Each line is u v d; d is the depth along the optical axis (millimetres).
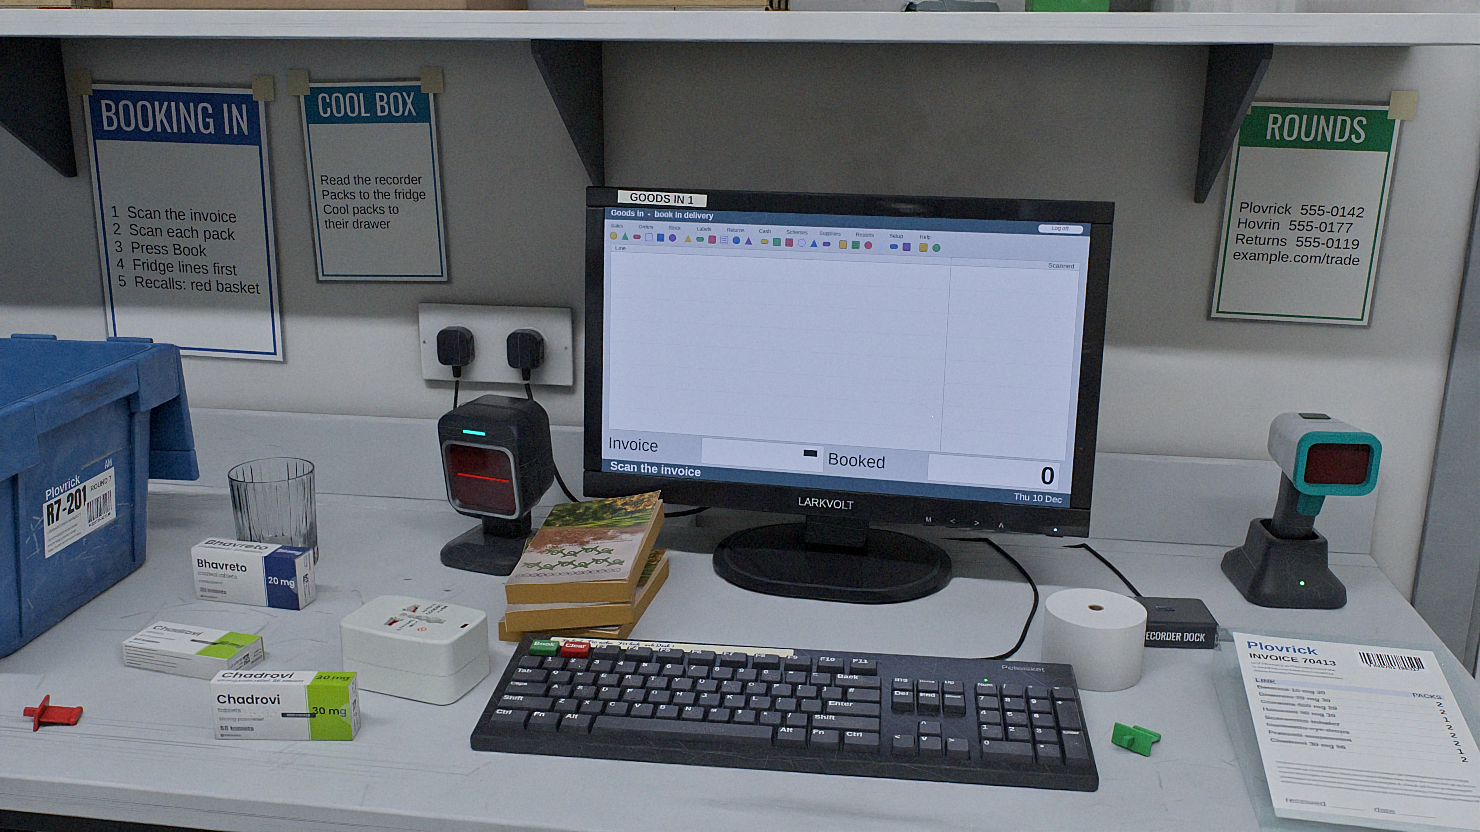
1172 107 1264
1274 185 1266
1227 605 1206
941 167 1312
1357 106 1237
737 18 1051
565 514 1230
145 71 1410
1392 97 1229
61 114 1419
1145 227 1298
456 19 1085
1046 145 1291
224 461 1498
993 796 894
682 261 1220
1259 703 966
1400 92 1227
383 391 1468
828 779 913
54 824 961
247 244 1442
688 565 1291
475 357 1428
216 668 1043
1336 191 1259
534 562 1135
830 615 1179
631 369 1248
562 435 1427
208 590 1197
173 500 1465
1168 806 883
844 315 1196
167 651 1053
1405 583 1353
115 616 1166
